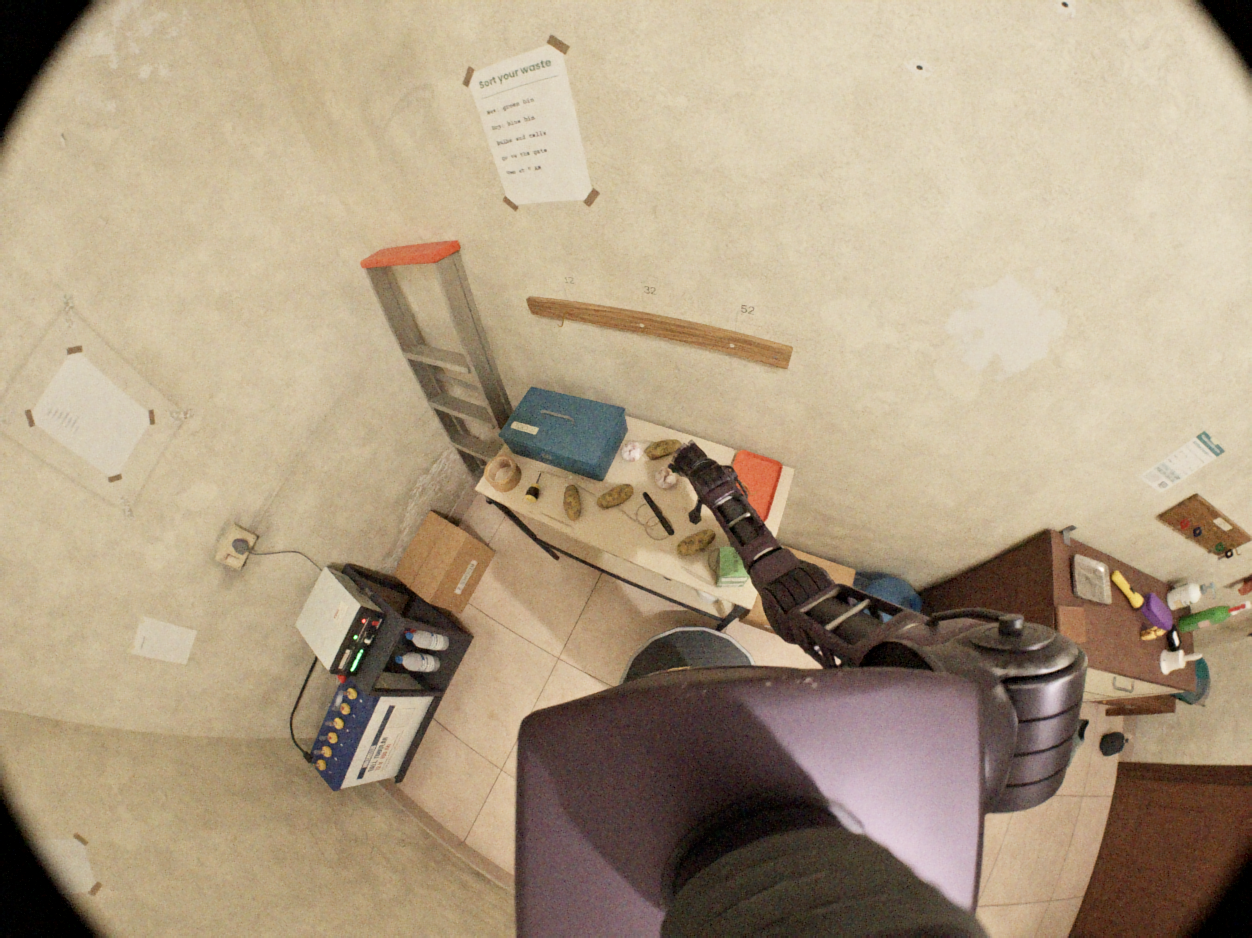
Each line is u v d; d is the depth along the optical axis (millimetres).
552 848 75
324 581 980
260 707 776
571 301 797
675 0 221
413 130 481
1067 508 530
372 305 1006
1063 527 574
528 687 1383
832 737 87
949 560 965
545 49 314
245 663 737
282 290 683
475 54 328
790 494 1097
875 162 316
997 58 124
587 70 339
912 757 77
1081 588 490
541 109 412
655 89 345
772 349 660
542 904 63
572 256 684
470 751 1229
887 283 452
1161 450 271
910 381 572
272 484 829
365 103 420
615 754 92
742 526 540
